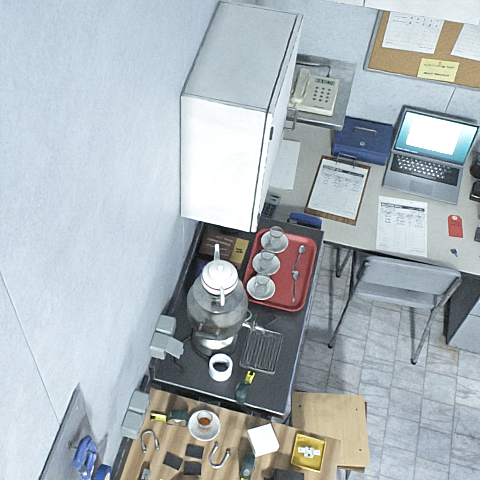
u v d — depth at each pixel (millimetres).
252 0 2916
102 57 1269
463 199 3204
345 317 3727
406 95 3225
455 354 3591
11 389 1218
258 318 2741
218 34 2115
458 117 3236
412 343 3632
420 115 3211
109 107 1379
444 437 3353
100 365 1818
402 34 2960
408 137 3289
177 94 1948
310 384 3522
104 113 1357
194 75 2018
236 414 2511
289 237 2943
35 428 1404
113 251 1672
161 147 1910
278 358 2649
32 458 1433
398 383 3512
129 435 2318
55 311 1352
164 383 2617
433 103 3216
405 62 3066
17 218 1066
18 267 1117
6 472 1296
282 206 3211
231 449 2441
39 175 1111
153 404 2540
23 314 1188
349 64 3171
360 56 3130
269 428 2427
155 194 1976
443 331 3665
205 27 2103
